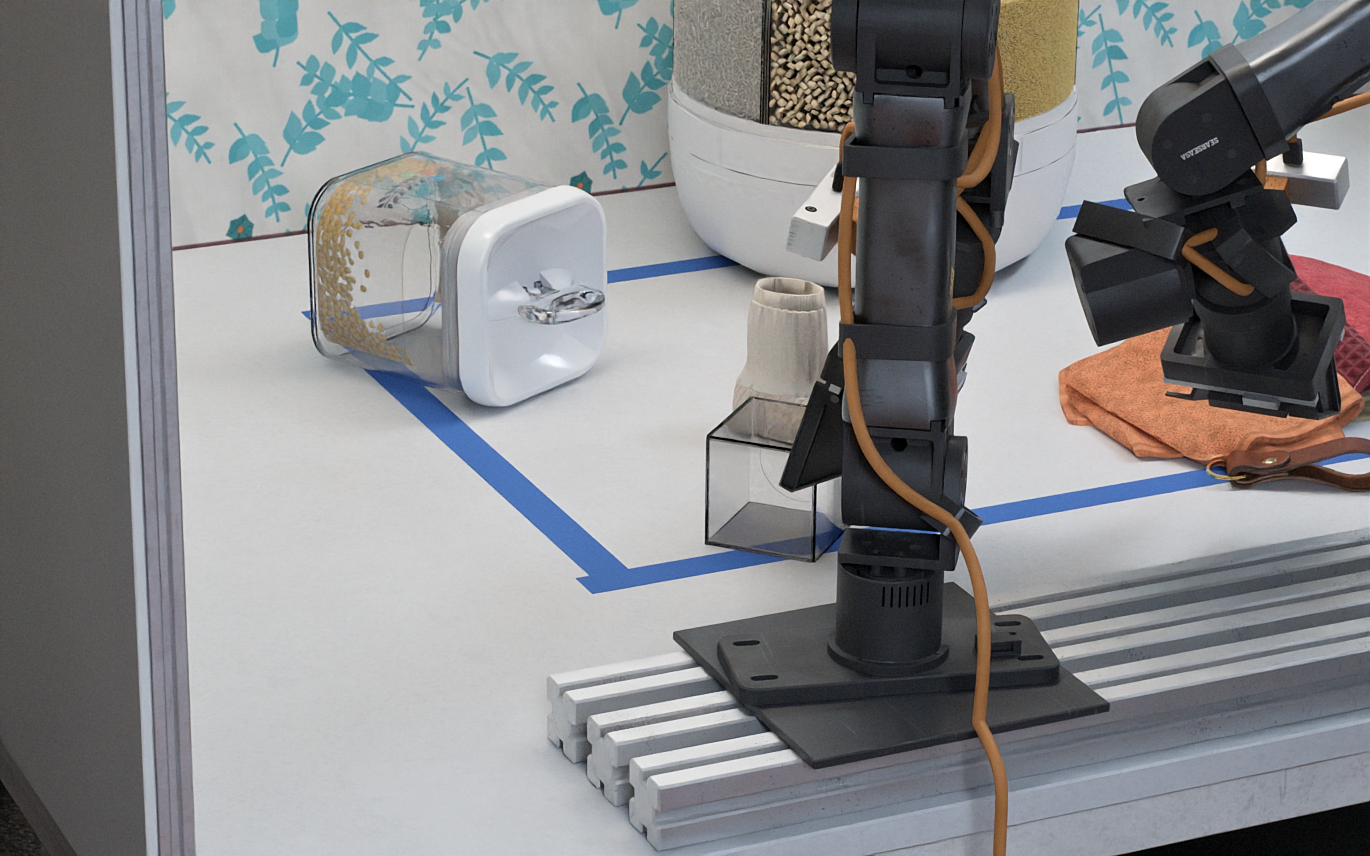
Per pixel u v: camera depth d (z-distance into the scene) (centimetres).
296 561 250.5
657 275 303.1
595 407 276.6
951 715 219.8
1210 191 237.0
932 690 222.6
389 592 246.1
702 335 290.7
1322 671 229.4
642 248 309.2
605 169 321.0
